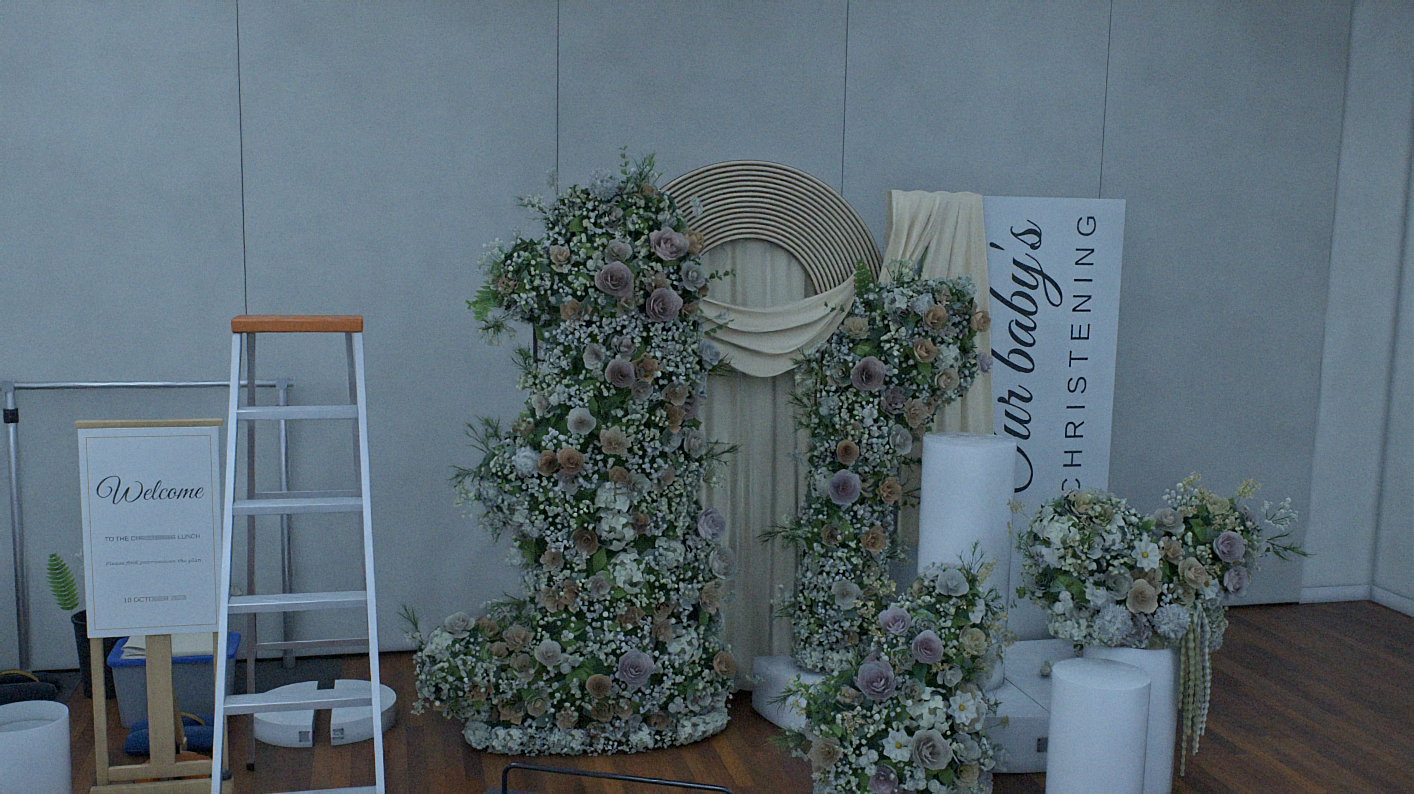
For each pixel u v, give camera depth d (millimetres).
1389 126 6292
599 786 4311
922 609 4121
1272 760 4628
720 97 5513
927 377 4732
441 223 5328
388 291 5319
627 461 4551
